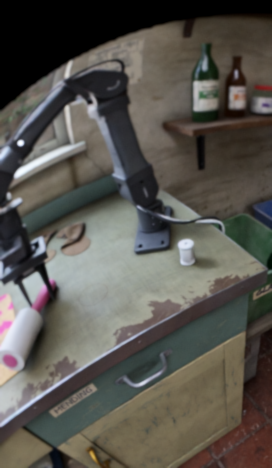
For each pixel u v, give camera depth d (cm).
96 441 65.6
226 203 105.1
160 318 48.1
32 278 53.1
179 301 50.1
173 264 54.9
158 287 51.6
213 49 45.0
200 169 85.8
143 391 63.4
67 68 24.8
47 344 44.7
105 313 48.3
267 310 113.3
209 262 55.5
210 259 55.9
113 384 54.6
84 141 53.8
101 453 69.6
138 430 75.3
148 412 72.2
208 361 71.8
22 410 38.8
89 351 44.4
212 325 62.0
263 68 59.4
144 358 55.4
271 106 65.3
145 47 33.3
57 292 50.8
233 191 102.2
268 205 114.3
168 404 75.9
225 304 59.5
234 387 93.2
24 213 58.0
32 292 51.0
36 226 62.5
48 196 59.9
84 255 56.5
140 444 81.8
